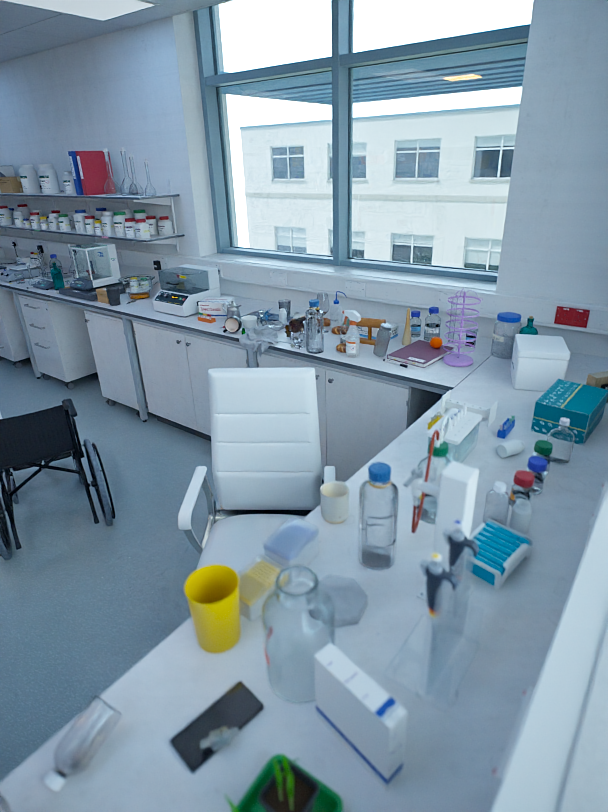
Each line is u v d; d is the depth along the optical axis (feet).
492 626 3.642
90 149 14.180
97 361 13.521
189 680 3.327
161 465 11.267
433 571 2.856
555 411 5.912
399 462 5.631
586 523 4.621
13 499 9.877
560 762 2.026
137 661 6.836
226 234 13.470
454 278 9.962
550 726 2.154
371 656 3.450
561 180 7.803
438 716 3.068
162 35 11.306
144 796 2.724
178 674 3.369
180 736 2.973
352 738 2.822
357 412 8.881
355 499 5.042
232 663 3.431
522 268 8.589
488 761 2.833
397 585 4.015
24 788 2.775
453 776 2.769
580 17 6.989
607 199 7.544
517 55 9.258
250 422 6.674
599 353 8.354
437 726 3.014
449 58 9.777
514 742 2.169
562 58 7.265
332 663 2.820
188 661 3.454
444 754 2.872
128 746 2.960
